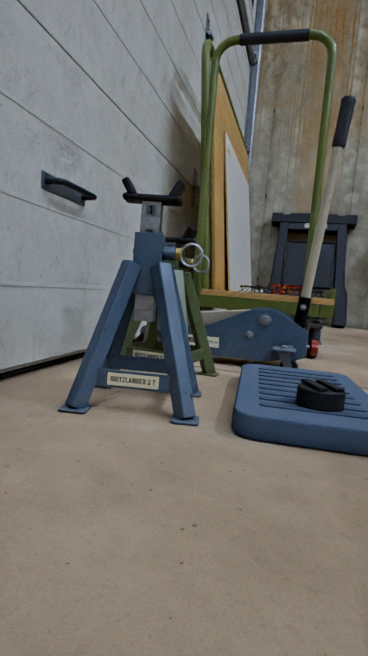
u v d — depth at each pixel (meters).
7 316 0.741
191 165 1.794
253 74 3.123
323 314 1.315
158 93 1.332
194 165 1.841
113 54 1.020
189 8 1.547
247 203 2.305
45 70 0.774
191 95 1.687
